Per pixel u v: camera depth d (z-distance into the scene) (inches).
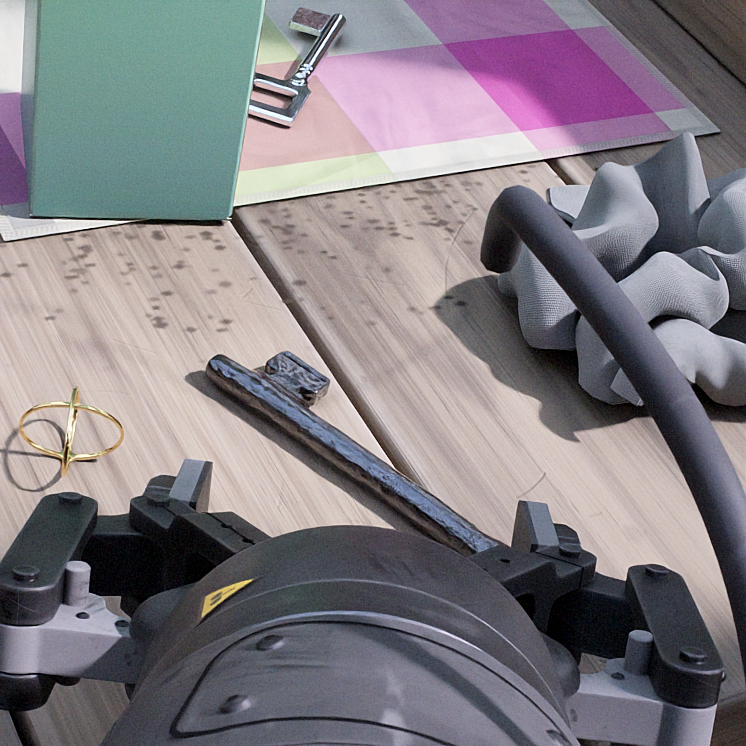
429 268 21.57
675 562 18.45
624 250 20.92
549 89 25.21
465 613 10.28
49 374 18.86
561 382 20.36
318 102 23.83
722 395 20.10
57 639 12.35
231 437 18.63
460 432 19.38
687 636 12.99
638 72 26.06
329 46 24.51
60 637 12.35
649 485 19.29
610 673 12.86
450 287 21.35
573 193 23.29
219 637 9.86
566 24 26.78
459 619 10.12
